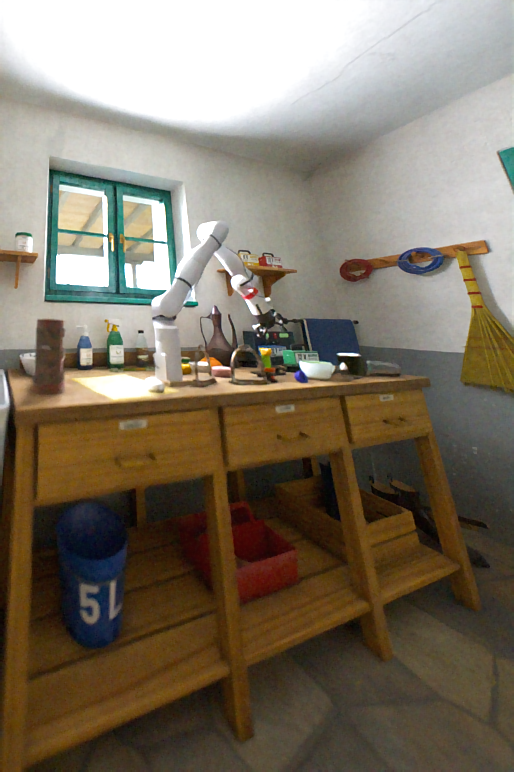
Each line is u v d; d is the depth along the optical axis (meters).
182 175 1.823
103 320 1.419
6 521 1.024
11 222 1.389
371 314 1.810
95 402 0.718
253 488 1.461
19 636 0.579
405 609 0.982
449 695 0.753
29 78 1.430
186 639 0.755
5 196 1.411
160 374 0.977
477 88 1.448
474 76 1.381
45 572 0.952
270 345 1.561
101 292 1.579
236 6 1.092
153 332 1.493
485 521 1.344
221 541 0.755
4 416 0.669
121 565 0.786
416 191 1.653
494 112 1.405
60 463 0.664
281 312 1.811
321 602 0.862
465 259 1.423
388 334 1.725
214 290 1.682
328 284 2.016
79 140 1.632
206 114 1.656
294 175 2.189
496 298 1.361
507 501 1.292
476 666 0.819
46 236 1.578
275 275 1.736
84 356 1.226
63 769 0.618
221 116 1.670
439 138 1.579
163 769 0.621
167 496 1.315
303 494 1.416
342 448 0.958
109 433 0.715
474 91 1.466
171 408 0.772
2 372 1.125
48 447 0.664
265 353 1.105
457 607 0.992
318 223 2.143
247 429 0.843
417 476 1.566
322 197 2.142
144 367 1.222
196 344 1.557
